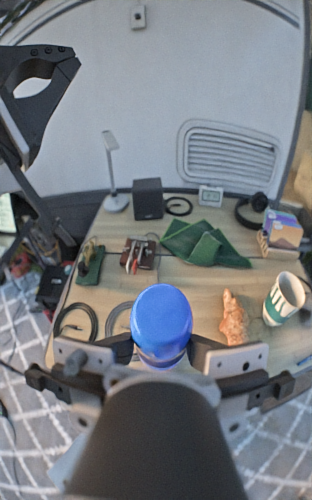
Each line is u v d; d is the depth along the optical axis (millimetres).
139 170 668
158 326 127
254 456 436
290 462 314
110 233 518
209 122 511
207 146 579
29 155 71
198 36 321
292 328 284
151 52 375
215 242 400
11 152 62
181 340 123
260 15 199
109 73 421
